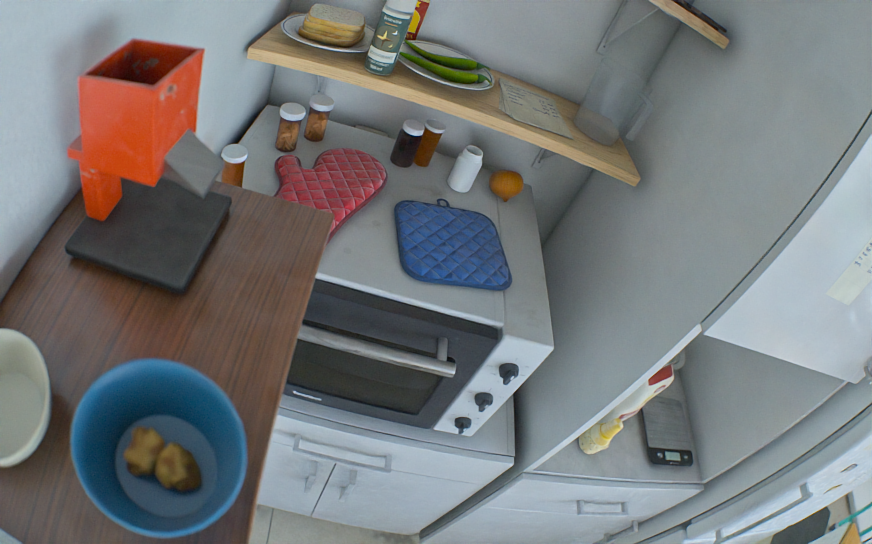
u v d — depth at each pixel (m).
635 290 0.797
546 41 0.876
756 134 0.559
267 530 1.418
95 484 0.185
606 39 0.852
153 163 0.257
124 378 0.230
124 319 0.287
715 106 0.664
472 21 0.857
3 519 0.153
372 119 1.030
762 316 0.570
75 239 0.293
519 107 0.821
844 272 0.497
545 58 0.904
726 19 0.643
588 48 0.877
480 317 0.736
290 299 0.355
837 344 0.619
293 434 0.940
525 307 0.784
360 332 0.730
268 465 1.100
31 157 0.247
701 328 0.623
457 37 0.884
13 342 0.211
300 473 1.114
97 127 0.235
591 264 0.977
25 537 0.156
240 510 0.239
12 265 0.254
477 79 0.790
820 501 1.038
